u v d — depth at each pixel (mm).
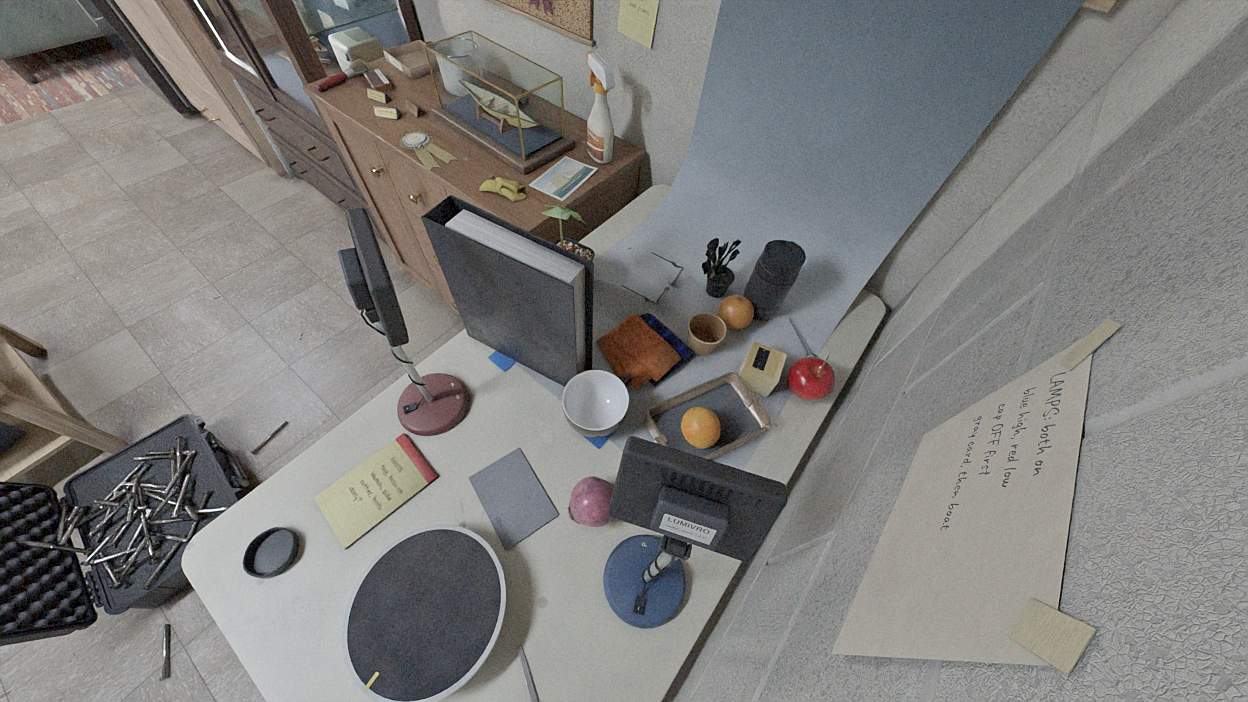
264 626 570
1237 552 126
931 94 694
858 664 256
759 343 800
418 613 553
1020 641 167
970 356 401
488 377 797
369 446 712
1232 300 182
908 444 401
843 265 932
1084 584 162
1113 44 567
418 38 1457
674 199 1073
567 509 640
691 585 626
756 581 573
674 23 909
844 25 710
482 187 1008
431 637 540
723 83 894
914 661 216
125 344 1628
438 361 810
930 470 321
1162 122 349
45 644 1124
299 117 1524
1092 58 585
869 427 555
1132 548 154
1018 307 374
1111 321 242
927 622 219
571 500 635
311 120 1468
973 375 369
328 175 1762
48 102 2460
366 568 578
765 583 530
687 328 887
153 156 2253
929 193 782
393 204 1420
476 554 595
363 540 634
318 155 1668
